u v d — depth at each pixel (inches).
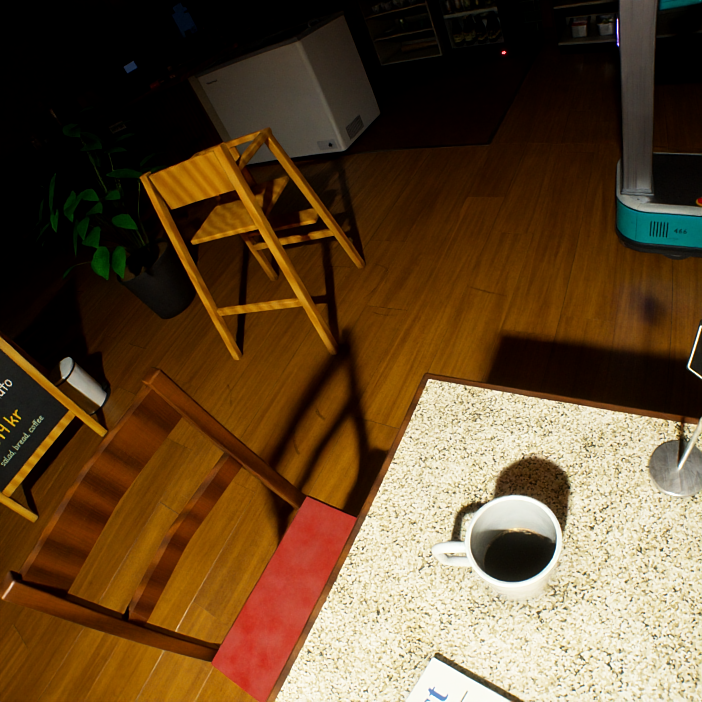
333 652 16.18
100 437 76.30
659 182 55.43
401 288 73.64
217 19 185.70
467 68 136.55
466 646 14.82
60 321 117.20
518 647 14.17
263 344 76.48
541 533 15.80
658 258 59.17
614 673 12.43
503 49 129.62
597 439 18.25
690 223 51.40
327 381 66.07
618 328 54.52
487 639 14.74
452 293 68.95
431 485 19.73
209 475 28.42
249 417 66.73
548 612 14.61
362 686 14.95
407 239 81.80
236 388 71.78
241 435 64.96
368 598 17.30
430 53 146.89
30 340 118.48
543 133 92.08
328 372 67.16
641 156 51.04
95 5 201.87
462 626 15.37
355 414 60.54
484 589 16.03
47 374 77.97
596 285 60.23
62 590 20.10
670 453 16.32
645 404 46.84
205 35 196.07
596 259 63.29
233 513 56.62
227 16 182.54
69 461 75.22
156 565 25.10
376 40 147.99
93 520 21.97
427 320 67.10
